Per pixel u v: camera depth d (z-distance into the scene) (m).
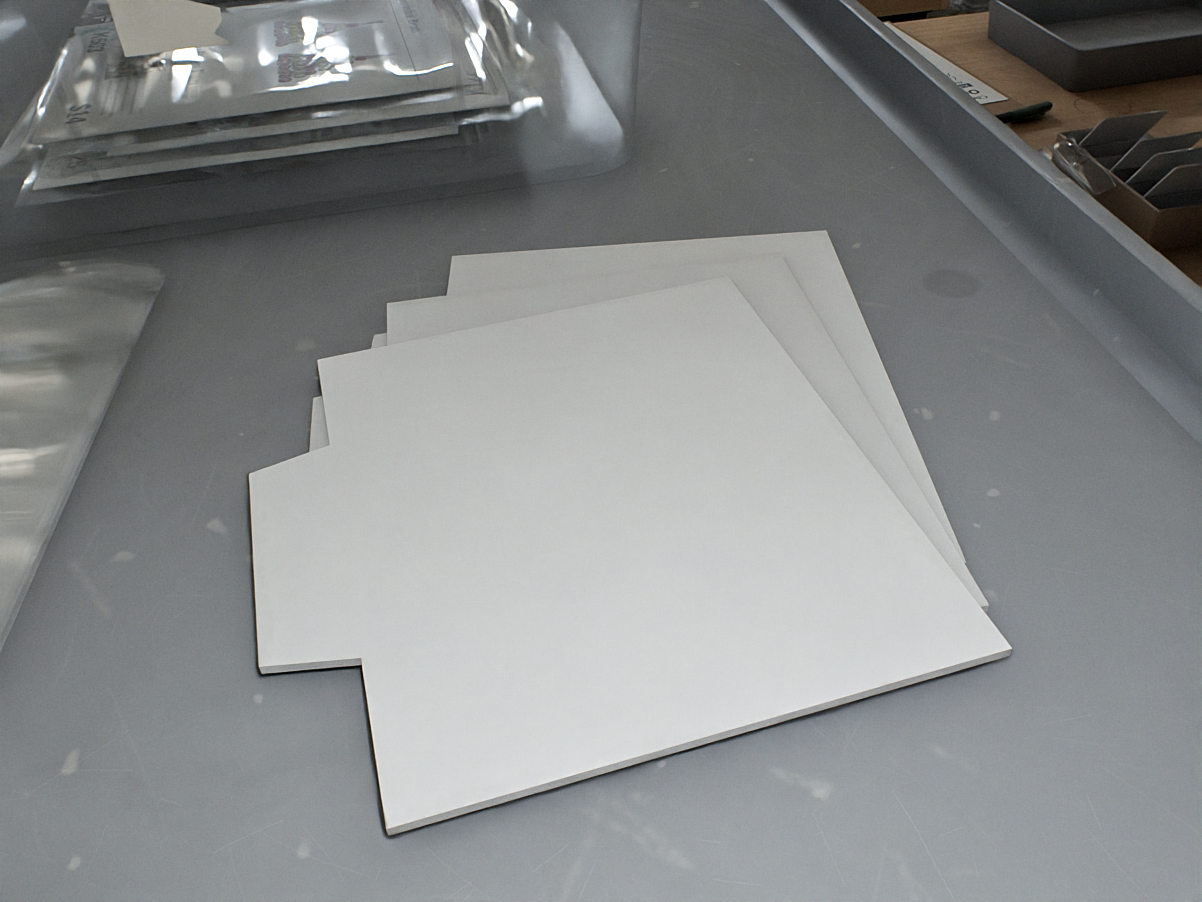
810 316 0.271
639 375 0.252
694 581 0.201
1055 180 0.283
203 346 0.283
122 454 0.249
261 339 0.284
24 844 0.172
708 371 0.252
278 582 0.206
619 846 0.166
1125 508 0.218
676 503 0.217
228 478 0.240
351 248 0.320
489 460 0.231
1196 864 0.159
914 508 0.215
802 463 0.225
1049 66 1.219
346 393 0.253
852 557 0.203
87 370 0.269
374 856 0.167
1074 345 0.262
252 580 0.215
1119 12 1.360
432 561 0.208
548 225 0.325
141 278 0.298
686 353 0.258
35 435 0.257
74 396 0.268
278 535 0.216
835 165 0.346
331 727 0.187
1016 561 0.208
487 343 0.266
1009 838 0.164
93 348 0.275
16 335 0.292
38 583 0.218
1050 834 0.164
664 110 0.388
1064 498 0.221
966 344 0.265
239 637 0.204
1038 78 1.229
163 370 0.275
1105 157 0.984
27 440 0.246
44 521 0.227
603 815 0.171
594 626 0.193
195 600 0.212
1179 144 0.938
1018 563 0.208
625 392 0.247
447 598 0.201
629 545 0.209
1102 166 0.964
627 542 0.209
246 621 0.207
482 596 0.200
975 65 1.269
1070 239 0.279
